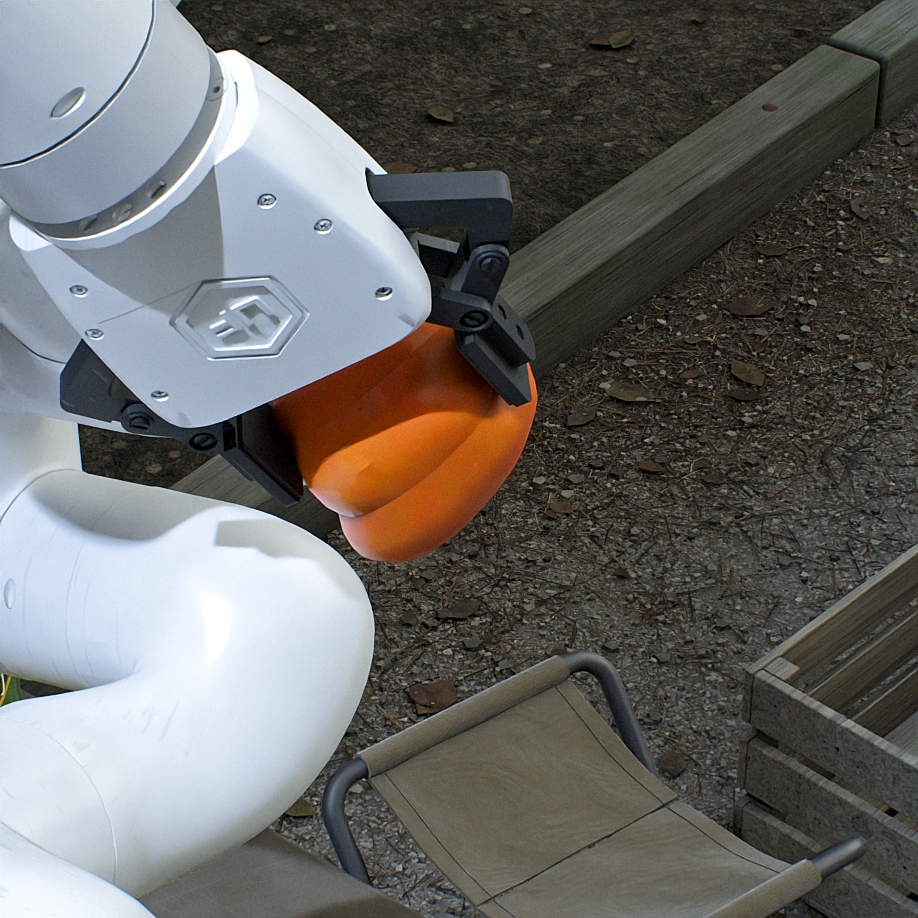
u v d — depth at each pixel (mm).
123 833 930
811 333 3333
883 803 2611
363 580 2931
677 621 2868
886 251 3490
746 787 2500
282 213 785
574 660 2194
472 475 893
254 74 783
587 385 3235
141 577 978
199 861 971
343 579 989
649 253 3355
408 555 915
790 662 2465
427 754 2120
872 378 3252
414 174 821
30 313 893
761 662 2433
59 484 1024
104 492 1015
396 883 2553
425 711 2749
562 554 2969
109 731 942
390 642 2839
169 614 970
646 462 3102
